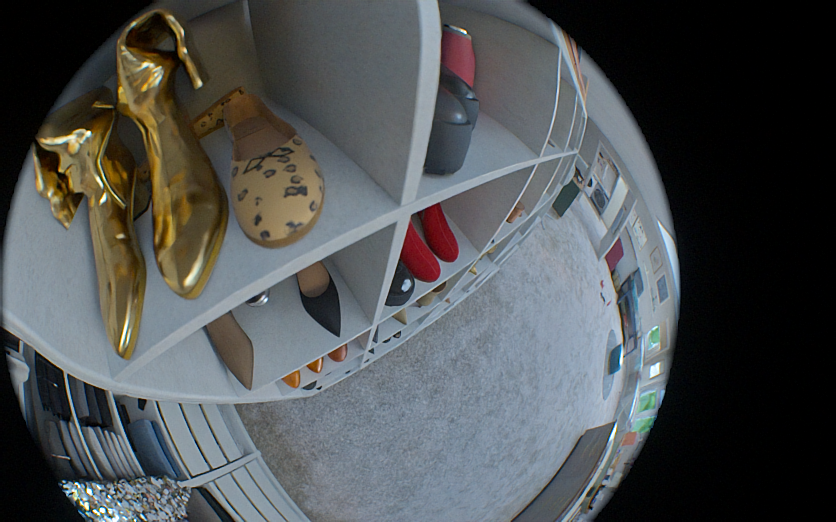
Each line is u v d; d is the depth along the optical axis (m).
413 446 1.263
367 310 0.473
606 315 1.304
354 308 0.518
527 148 0.237
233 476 0.842
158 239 0.146
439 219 0.533
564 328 1.422
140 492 0.164
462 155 0.166
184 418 0.889
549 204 0.893
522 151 0.229
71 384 0.181
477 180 0.199
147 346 0.144
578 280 1.588
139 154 0.256
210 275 0.165
